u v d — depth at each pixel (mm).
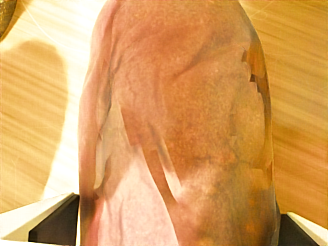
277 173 135
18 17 164
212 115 88
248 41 98
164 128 84
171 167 82
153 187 81
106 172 88
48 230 78
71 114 149
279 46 150
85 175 101
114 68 91
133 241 80
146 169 83
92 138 96
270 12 155
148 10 91
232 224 84
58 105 150
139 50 89
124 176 85
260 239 92
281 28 152
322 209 130
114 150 88
